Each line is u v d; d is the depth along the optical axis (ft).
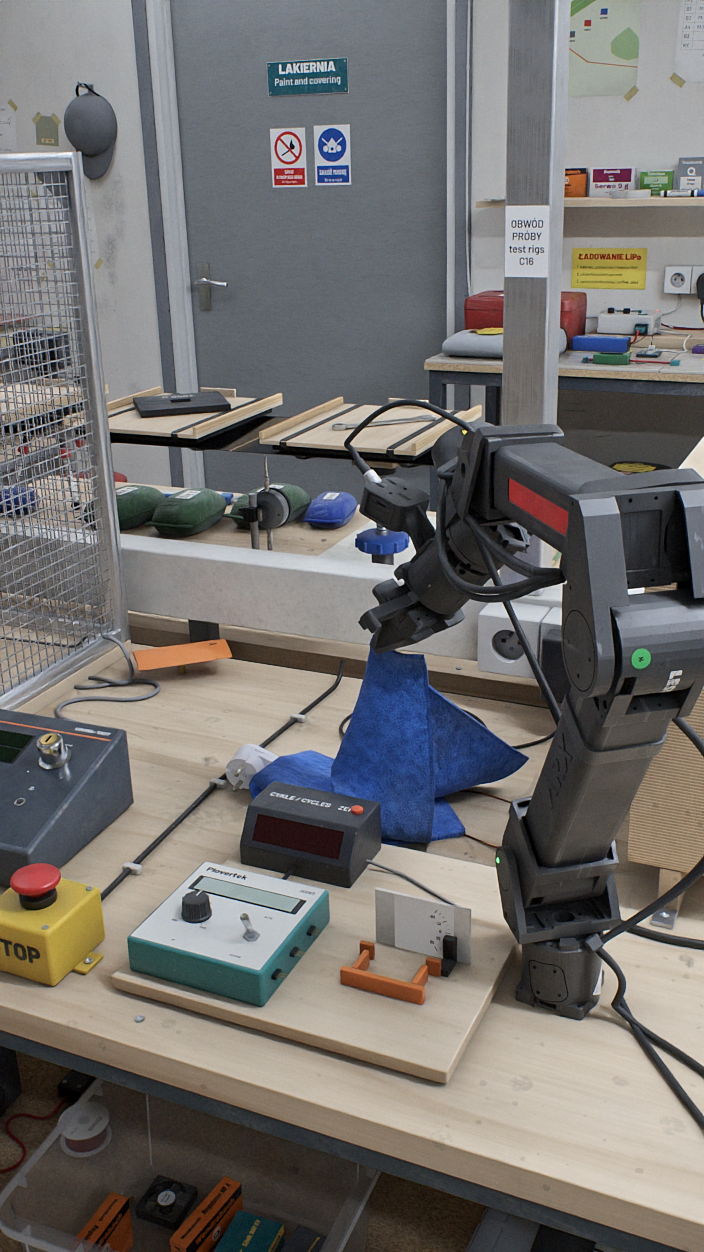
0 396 6.340
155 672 5.098
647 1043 2.888
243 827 3.602
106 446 4.968
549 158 3.984
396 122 11.798
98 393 4.862
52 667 4.850
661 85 10.491
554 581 2.494
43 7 12.649
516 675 4.507
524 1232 4.633
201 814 3.989
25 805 3.693
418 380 12.615
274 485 7.168
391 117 11.801
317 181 12.330
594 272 11.250
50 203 13.418
